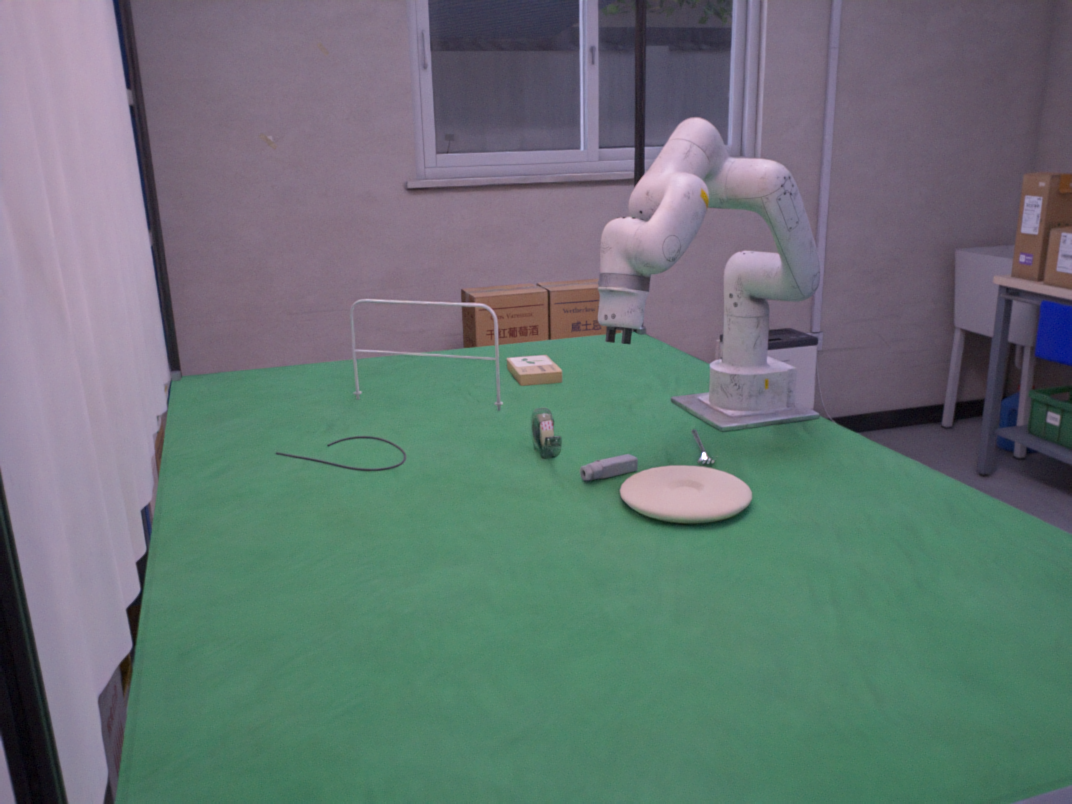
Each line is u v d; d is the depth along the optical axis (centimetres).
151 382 177.9
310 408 182.5
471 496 138.0
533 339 333.1
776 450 153.9
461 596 109.0
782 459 149.8
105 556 94.6
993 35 395.6
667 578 112.1
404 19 326.0
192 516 133.2
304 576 114.7
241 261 332.1
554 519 129.4
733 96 378.2
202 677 94.2
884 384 428.3
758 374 166.8
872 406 429.7
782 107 376.4
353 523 129.6
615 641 98.9
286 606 107.7
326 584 112.6
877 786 76.8
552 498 136.6
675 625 101.8
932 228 412.9
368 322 351.2
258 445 162.1
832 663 94.1
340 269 342.9
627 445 157.8
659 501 128.3
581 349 224.0
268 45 315.7
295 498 138.7
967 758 79.9
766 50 367.9
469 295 327.6
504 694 90.3
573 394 187.7
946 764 79.2
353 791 77.6
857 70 381.6
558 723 85.7
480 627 102.3
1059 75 402.5
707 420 167.6
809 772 78.6
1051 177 330.1
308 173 330.6
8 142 78.1
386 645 99.2
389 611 106.1
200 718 87.7
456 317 360.6
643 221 138.3
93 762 74.9
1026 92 408.0
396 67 329.5
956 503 131.6
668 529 125.4
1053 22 402.4
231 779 79.4
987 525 124.4
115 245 132.6
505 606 106.6
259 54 315.7
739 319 166.5
